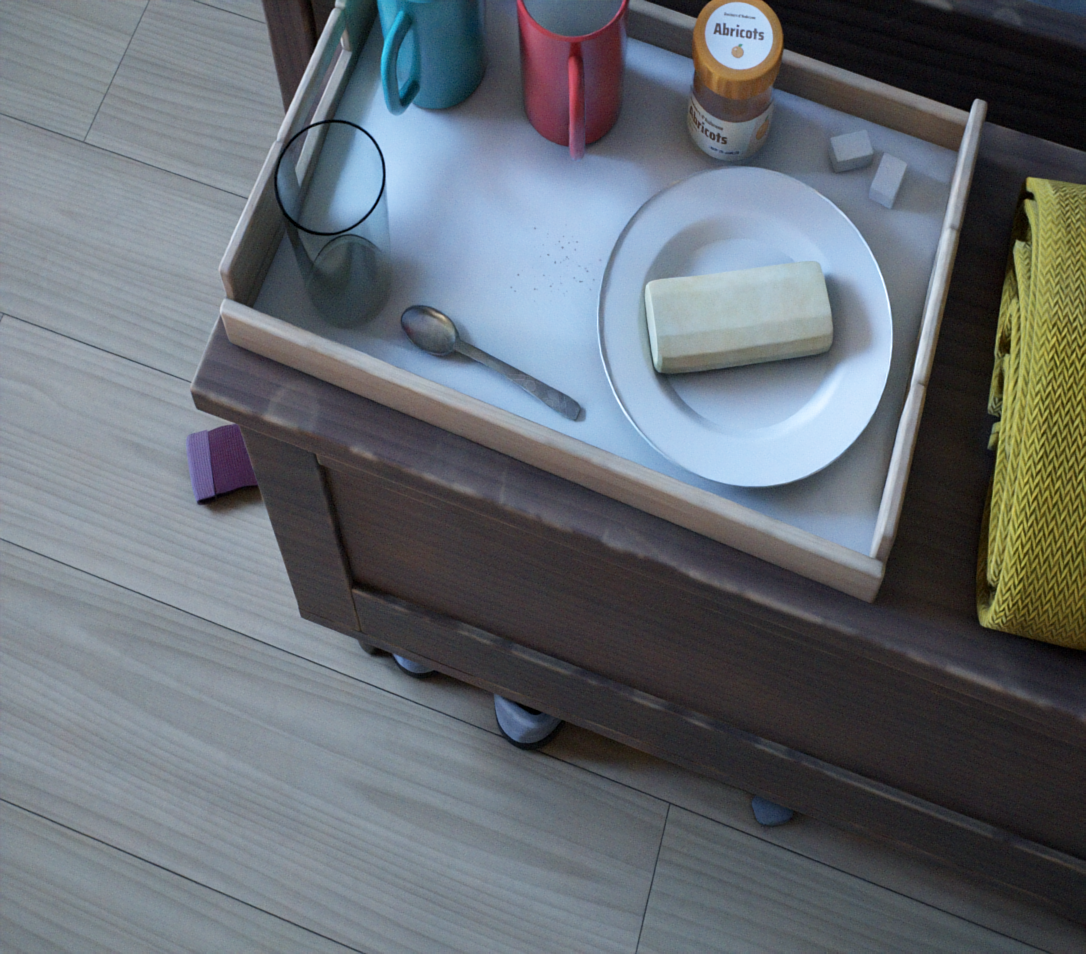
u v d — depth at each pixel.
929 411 0.946
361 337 0.961
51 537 1.417
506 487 0.927
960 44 1.125
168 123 1.608
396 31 0.952
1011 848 1.109
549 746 1.334
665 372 0.930
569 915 1.276
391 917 1.276
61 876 1.291
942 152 1.015
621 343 0.939
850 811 1.166
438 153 1.018
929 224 0.992
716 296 0.937
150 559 1.408
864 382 0.927
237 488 1.420
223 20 1.664
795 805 1.197
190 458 1.431
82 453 1.452
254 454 1.056
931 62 1.148
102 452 1.453
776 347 0.929
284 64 1.414
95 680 1.361
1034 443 0.828
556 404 0.936
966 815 1.111
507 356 0.955
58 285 1.528
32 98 1.623
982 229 1.000
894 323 0.962
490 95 1.037
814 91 1.025
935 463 0.932
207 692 1.356
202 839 1.303
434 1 0.949
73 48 1.649
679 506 0.896
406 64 1.000
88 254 1.543
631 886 1.285
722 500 0.886
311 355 0.936
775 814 1.299
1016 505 0.828
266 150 1.593
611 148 1.018
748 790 1.209
